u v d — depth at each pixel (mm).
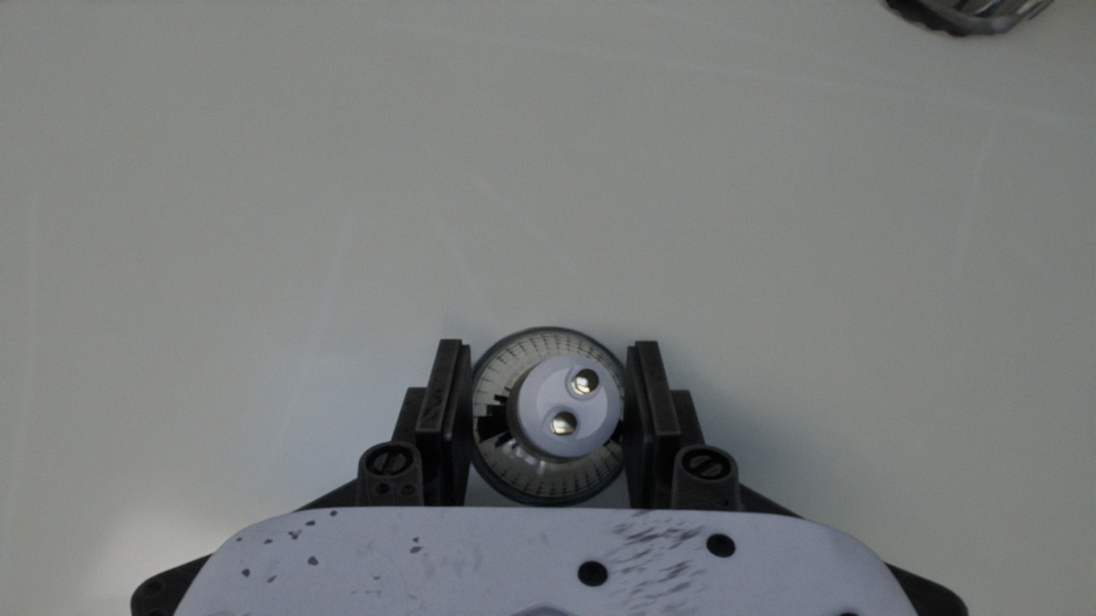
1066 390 216
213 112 210
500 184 213
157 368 194
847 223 221
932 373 213
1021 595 202
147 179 204
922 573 201
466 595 92
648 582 94
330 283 203
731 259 215
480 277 207
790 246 218
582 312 208
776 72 229
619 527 103
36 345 192
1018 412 213
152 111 208
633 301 210
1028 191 229
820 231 219
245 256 202
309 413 195
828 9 236
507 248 209
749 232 217
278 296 201
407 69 218
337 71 216
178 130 208
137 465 188
